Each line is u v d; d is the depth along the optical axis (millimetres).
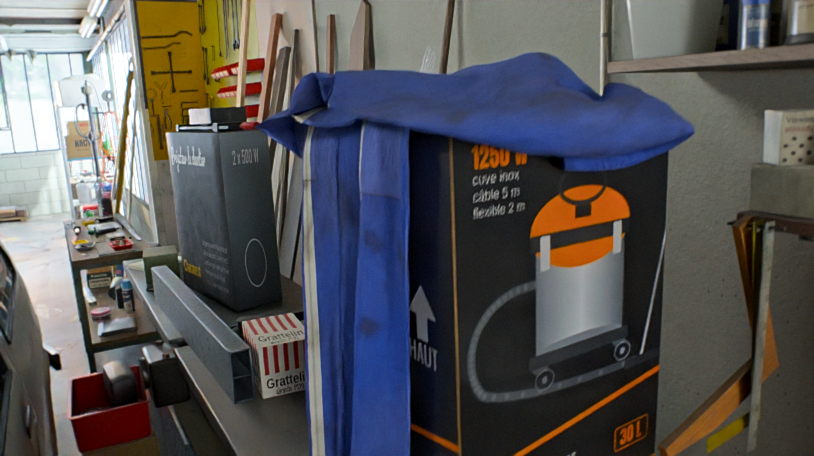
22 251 7463
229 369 1372
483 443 856
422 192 817
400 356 883
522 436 896
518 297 849
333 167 950
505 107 723
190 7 5365
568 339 918
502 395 861
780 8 1125
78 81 6639
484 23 2100
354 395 934
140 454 2297
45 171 10260
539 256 859
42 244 7832
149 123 5358
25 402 1623
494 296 825
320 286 1037
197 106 5527
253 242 2025
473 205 783
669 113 768
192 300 1747
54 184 10359
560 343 910
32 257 7107
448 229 779
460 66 2253
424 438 909
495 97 789
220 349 1418
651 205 977
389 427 927
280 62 3618
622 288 969
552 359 906
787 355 1356
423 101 805
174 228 5610
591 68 1728
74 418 2162
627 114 726
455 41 2257
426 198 811
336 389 1059
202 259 2175
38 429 1690
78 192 6848
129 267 2667
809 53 956
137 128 6482
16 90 9901
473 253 794
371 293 893
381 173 850
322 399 1066
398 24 2581
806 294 1302
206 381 1509
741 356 1454
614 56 1653
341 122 903
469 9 2159
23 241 8088
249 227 2009
